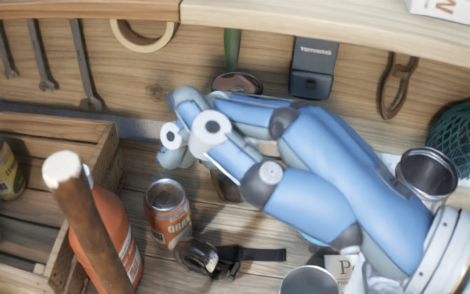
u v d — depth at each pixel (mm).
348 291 581
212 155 313
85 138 674
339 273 605
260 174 296
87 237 285
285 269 620
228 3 324
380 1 343
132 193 712
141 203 698
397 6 339
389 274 294
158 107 738
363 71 608
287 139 309
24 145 715
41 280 453
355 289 579
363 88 631
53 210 670
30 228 641
